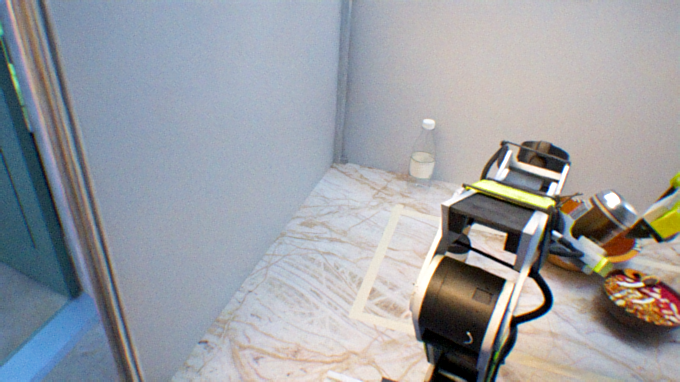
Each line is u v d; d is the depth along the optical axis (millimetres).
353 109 1293
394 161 1328
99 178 487
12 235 1827
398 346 796
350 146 1353
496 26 1071
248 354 766
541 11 1026
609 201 657
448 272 325
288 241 1036
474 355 354
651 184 1122
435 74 1171
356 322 839
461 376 522
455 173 1283
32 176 1564
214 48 645
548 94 1104
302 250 1011
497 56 1102
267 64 817
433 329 330
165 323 670
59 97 395
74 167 427
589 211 675
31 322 1748
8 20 1309
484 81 1139
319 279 933
